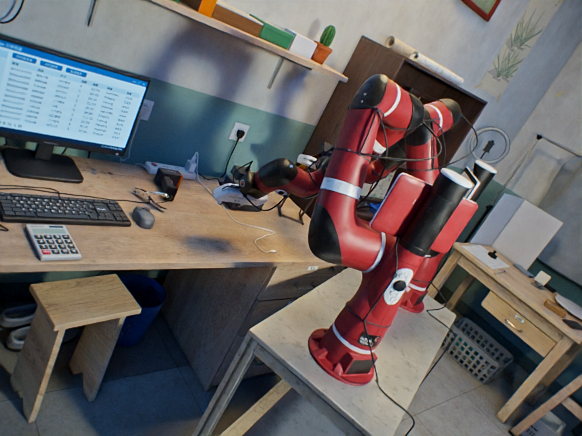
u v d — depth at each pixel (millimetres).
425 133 1490
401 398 1328
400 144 1744
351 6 2189
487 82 3207
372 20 2310
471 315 4039
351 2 2176
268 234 1924
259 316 1942
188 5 1608
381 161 1841
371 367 1326
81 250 1308
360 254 1226
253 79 2103
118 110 1630
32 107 1468
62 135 1569
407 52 2416
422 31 2558
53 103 1496
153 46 1766
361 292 1283
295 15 2043
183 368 2136
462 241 4148
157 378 2023
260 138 2320
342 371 1280
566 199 3399
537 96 3731
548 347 2791
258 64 2074
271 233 1955
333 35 2034
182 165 2143
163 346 2197
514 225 3487
